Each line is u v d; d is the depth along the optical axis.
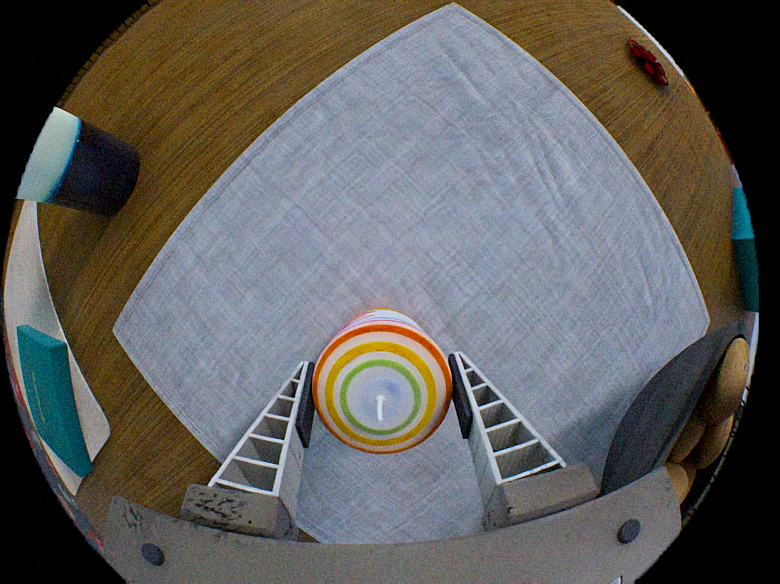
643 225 0.180
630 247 0.181
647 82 0.174
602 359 0.184
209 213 0.179
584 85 0.176
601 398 0.185
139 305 0.181
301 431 0.097
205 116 0.176
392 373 0.107
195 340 0.182
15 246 0.174
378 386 0.107
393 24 0.174
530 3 0.171
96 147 0.123
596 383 0.185
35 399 0.154
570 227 0.180
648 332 0.184
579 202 0.179
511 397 0.185
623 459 0.129
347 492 0.187
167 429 0.186
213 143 0.177
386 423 0.108
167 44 0.171
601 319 0.183
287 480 0.080
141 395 0.185
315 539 0.190
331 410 0.109
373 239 0.180
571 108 0.176
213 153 0.178
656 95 0.175
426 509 0.188
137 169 0.174
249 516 0.062
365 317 0.133
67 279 0.180
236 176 0.178
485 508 0.078
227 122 0.177
